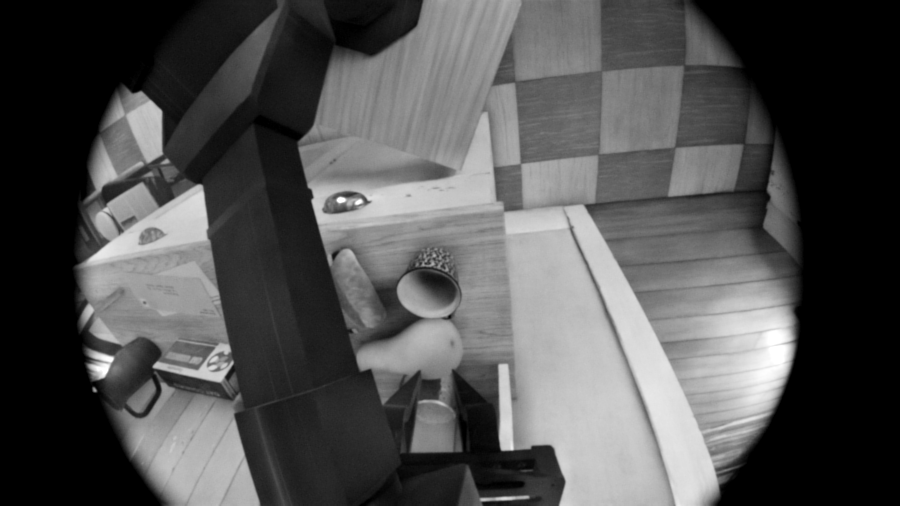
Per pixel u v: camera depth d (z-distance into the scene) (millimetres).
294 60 112
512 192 1341
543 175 1283
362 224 480
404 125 544
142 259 585
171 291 622
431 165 726
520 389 715
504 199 1363
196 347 696
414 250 492
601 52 1004
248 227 108
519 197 1350
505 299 528
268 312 101
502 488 170
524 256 1132
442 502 85
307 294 102
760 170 1125
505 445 448
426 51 474
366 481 88
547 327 848
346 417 92
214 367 651
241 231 110
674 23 905
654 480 500
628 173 1231
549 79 1079
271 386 99
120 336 786
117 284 648
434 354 493
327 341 102
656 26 925
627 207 1307
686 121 1083
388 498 91
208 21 115
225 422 750
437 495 91
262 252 104
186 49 123
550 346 796
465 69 483
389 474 104
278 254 100
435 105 520
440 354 495
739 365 1786
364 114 541
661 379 638
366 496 89
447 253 456
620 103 1089
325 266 115
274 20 103
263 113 109
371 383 107
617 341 765
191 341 711
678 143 1133
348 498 81
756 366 1778
